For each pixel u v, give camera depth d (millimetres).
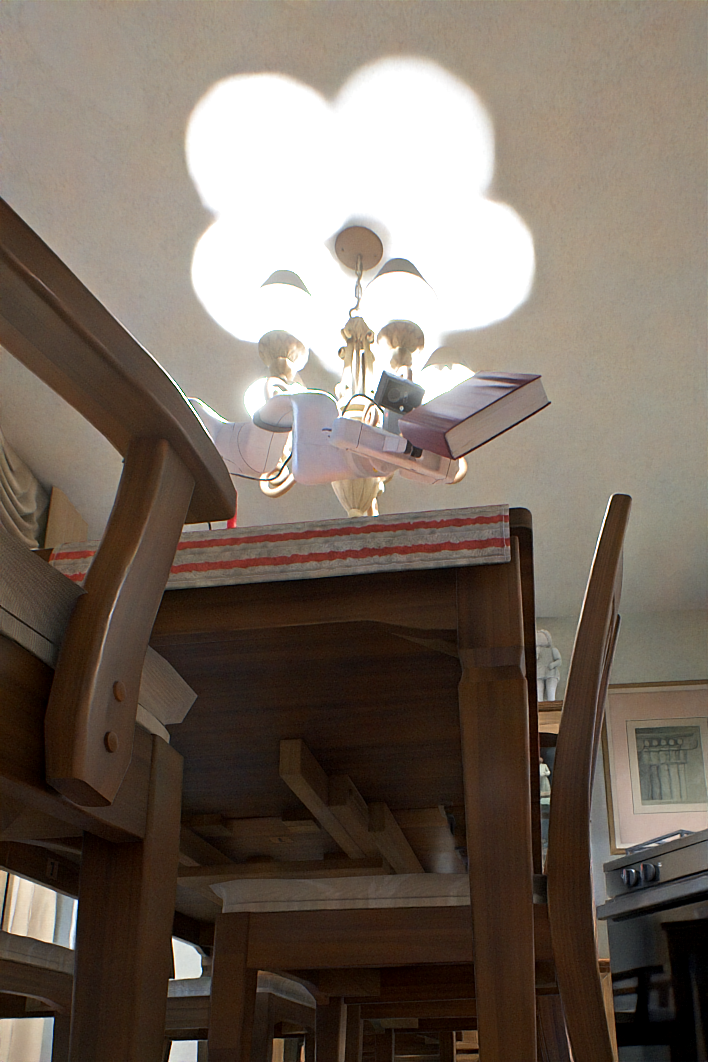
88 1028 494
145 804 526
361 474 1405
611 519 1226
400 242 2340
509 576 793
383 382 1297
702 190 2220
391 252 2368
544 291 2493
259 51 1904
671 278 2461
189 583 791
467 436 1088
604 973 3264
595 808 3910
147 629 490
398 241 2337
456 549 773
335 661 1032
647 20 1862
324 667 1046
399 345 1970
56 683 432
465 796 737
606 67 1947
